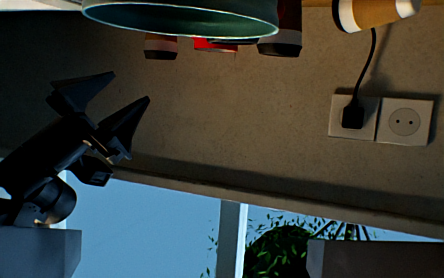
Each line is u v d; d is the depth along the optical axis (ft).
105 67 2.934
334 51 2.288
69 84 1.660
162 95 2.773
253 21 1.168
